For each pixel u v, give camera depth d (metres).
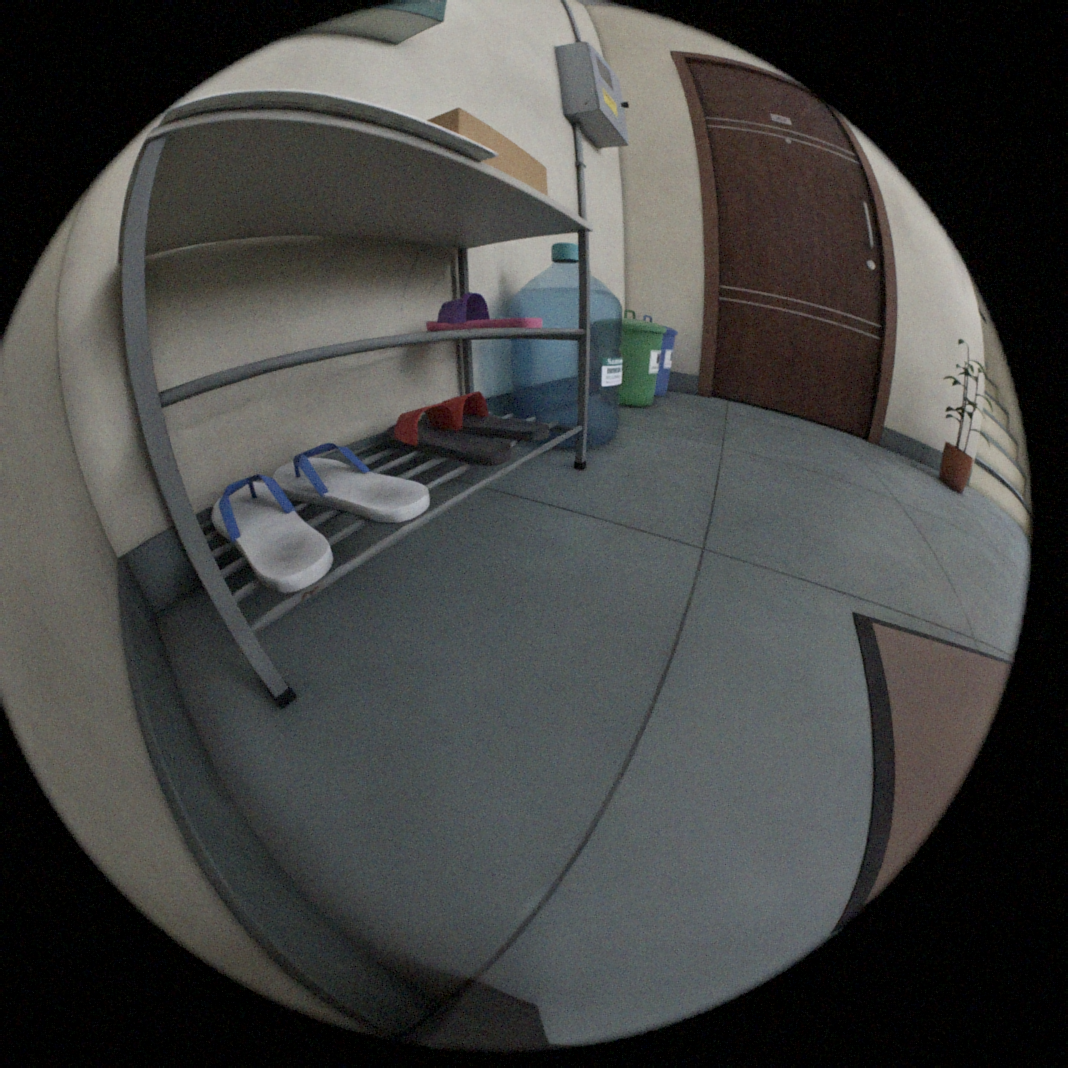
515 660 0.316
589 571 0.425
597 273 1.205
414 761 0.228
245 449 0.431
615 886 0.138
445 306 0.541
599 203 1.071
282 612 0.250
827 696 0.224
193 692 0.252
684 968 0.068
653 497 0.589
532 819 0.188
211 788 0.151
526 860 0.162
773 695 0.243
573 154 0.828
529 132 0.632
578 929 0.115
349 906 0.123
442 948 0.105
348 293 0.483
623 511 0.549
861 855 0.078
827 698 0.222
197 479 0.378
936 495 0.594
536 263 0.869
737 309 1.259
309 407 0.502
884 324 0.797
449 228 0.463
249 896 0.073
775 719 0.222
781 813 0.150
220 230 0.242
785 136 0.568
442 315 0.544
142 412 0.129
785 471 0.702
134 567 0.308
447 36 0.260
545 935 0.113
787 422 1.189
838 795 0.139
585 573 0.422
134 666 0.164
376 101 0.313
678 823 0.169
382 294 0.537
